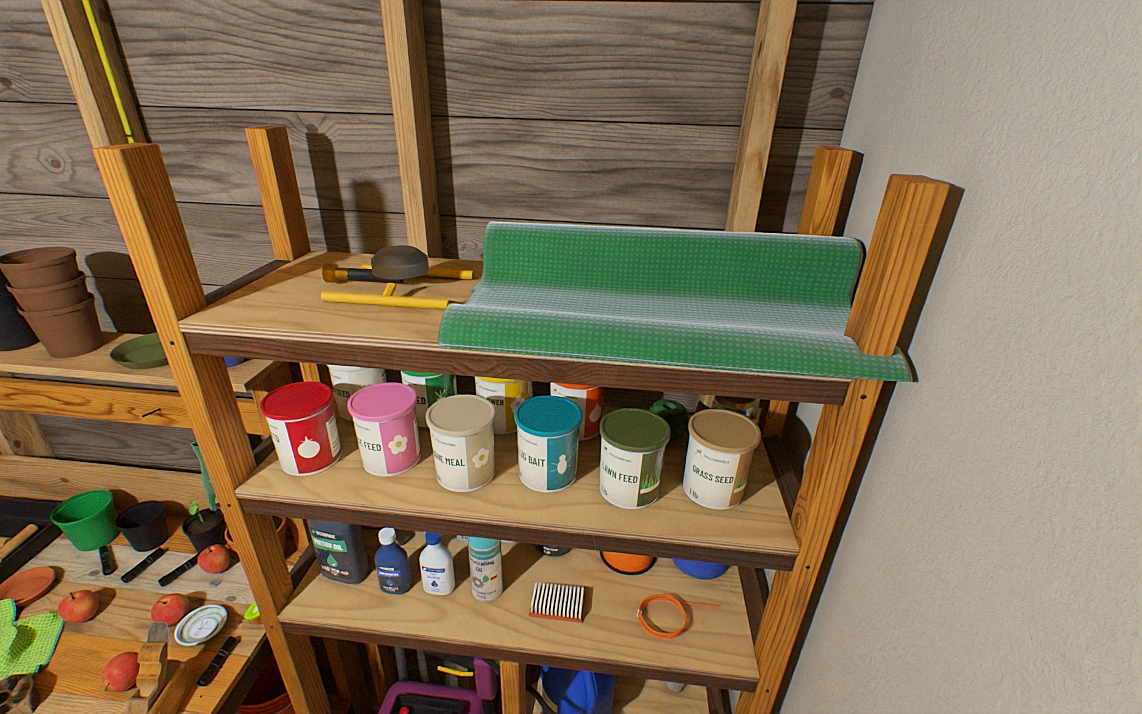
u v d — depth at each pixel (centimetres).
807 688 93.2
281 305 83.2
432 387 104.6
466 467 89.8
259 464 97.8
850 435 72.7
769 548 83.4
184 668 104.6
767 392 71.6
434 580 109.2
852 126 92.1
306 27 98.3
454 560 119.6
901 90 75.9
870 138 84.7
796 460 107.2
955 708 55.0
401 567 108.1
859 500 79.3
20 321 113.7
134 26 101.7
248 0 97.4
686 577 117.0
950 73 64.3
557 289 88.1
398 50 90.3
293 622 106.7
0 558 130.8
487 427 88.4
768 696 99.9
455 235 113.1
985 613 51.8
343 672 160.5
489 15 94.1
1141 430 37.9
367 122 104.7
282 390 95.7
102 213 120.3
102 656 111.8
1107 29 43.1
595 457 101.6
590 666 102.7
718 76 94.2
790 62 92.0
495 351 73.1
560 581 115.3
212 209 116.8
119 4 100.2
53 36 104.2
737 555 85.4
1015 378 50.2
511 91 99.2
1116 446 39.6
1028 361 48.7
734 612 109.5
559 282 89.3
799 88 93.6
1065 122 46.6
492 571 107.0
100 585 127.1
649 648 102.2
